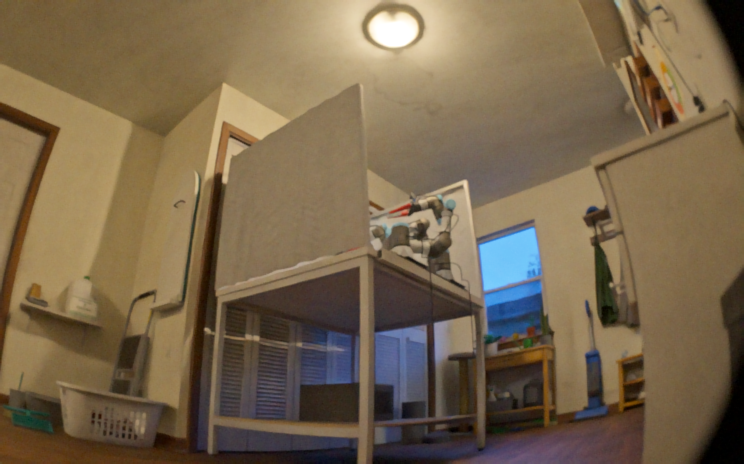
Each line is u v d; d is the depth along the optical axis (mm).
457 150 3571
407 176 4010
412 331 3740
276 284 1944
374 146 3602
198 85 2957
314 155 2026
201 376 2197
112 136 3166
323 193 1877
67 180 2792
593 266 3282
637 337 2709
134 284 2965
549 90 2732
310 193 1947
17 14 2101
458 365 4050
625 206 678
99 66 2702
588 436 1586
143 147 3359
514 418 3365
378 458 2092
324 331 2975
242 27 2462
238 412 2293
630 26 1136
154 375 2304
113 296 2825
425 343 3842
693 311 496
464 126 3261
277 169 2205
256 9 2328
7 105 2500
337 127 1977
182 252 2392
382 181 4047
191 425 2001
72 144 2885
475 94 2902
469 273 2530
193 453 1925
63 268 2603
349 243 1676
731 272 440
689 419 422
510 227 4144
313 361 2837
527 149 3453
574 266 3440
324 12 2342
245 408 2320
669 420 459
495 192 4183
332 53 2660
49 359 2327
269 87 2984
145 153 3359
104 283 2803
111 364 2645
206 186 2580
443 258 2259
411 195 2293
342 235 1711
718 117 504
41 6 2093
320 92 3020
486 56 2539
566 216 3651
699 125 547
